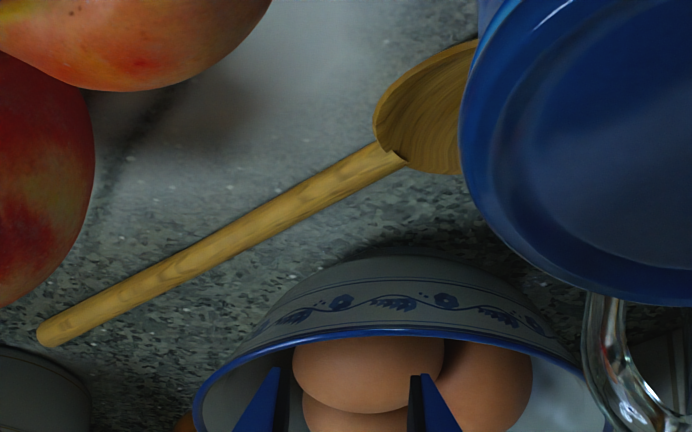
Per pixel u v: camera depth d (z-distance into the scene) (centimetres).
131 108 34.5
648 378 44.1
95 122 35.1
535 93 19.0
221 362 48.4
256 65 32.6
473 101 19.1
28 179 27.9
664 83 18.7
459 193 37.5
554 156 20.5
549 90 19.0
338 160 36.3
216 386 38.2
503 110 19.1
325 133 35.1
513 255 40.4
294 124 34.8
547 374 41.6
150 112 34.7
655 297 23.9
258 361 41.6
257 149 35.9
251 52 32.2
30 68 28.9
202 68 22.7
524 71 18.2
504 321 35.3
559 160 20.6
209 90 33.7
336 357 37.2
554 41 17.6
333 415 40.7
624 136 19.9
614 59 18.3
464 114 19.5
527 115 19.5
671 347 43.9
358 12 30.7
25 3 20.9
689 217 21.9
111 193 38.4
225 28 21.7
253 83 33.3
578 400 39.7
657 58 18.2
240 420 19.2
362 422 40.5
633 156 20.4
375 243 40.2
